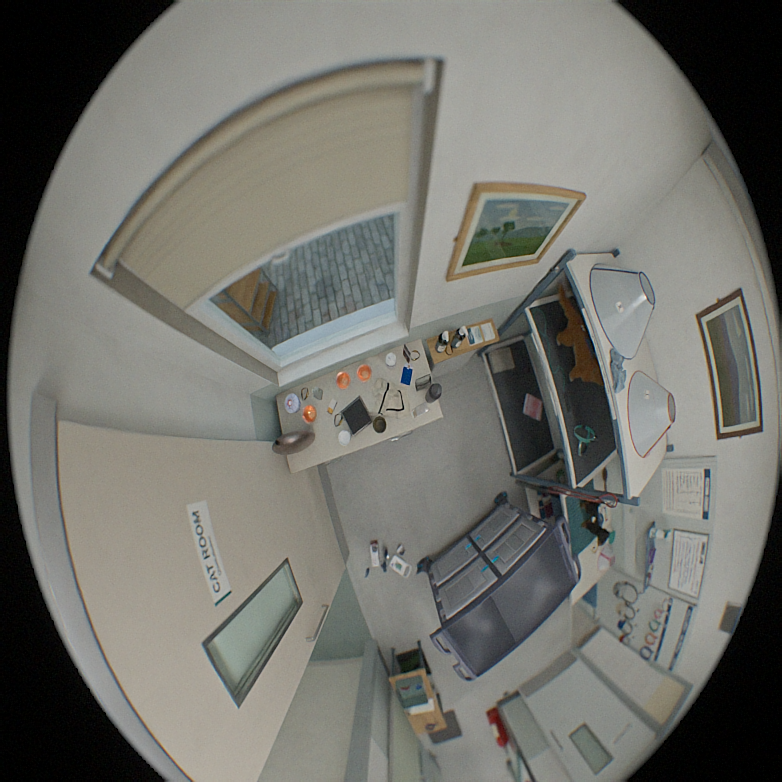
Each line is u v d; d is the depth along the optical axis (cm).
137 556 23.8
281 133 26.8
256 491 91.4
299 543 115.3
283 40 10.1
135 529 26.2
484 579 118.6
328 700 123.2
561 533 109.5
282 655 60.2
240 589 57.9
